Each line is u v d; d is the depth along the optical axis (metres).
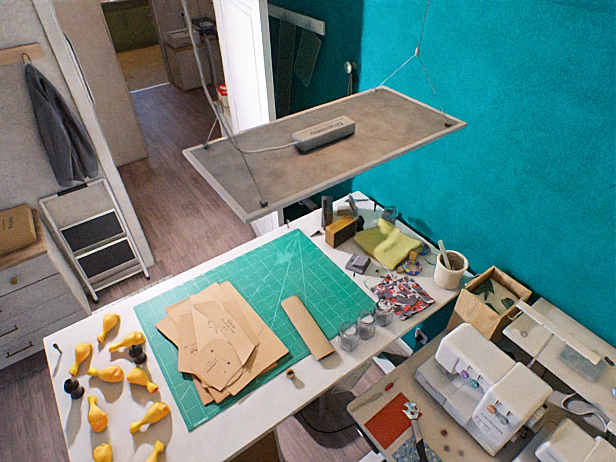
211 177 0.780
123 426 1.225
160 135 4.784
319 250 1.809
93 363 1.392
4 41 1.850
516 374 1.220
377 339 1.455
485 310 1.437
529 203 1.379
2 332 2.195
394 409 1.442
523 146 1.312
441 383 1.418
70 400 1.289
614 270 1.220
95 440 1.193
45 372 2.441
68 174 2.256
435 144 1.632
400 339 2.520
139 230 2.884
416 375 1.490
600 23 0.993
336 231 1.755
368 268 1.724
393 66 1.649
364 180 2.158
